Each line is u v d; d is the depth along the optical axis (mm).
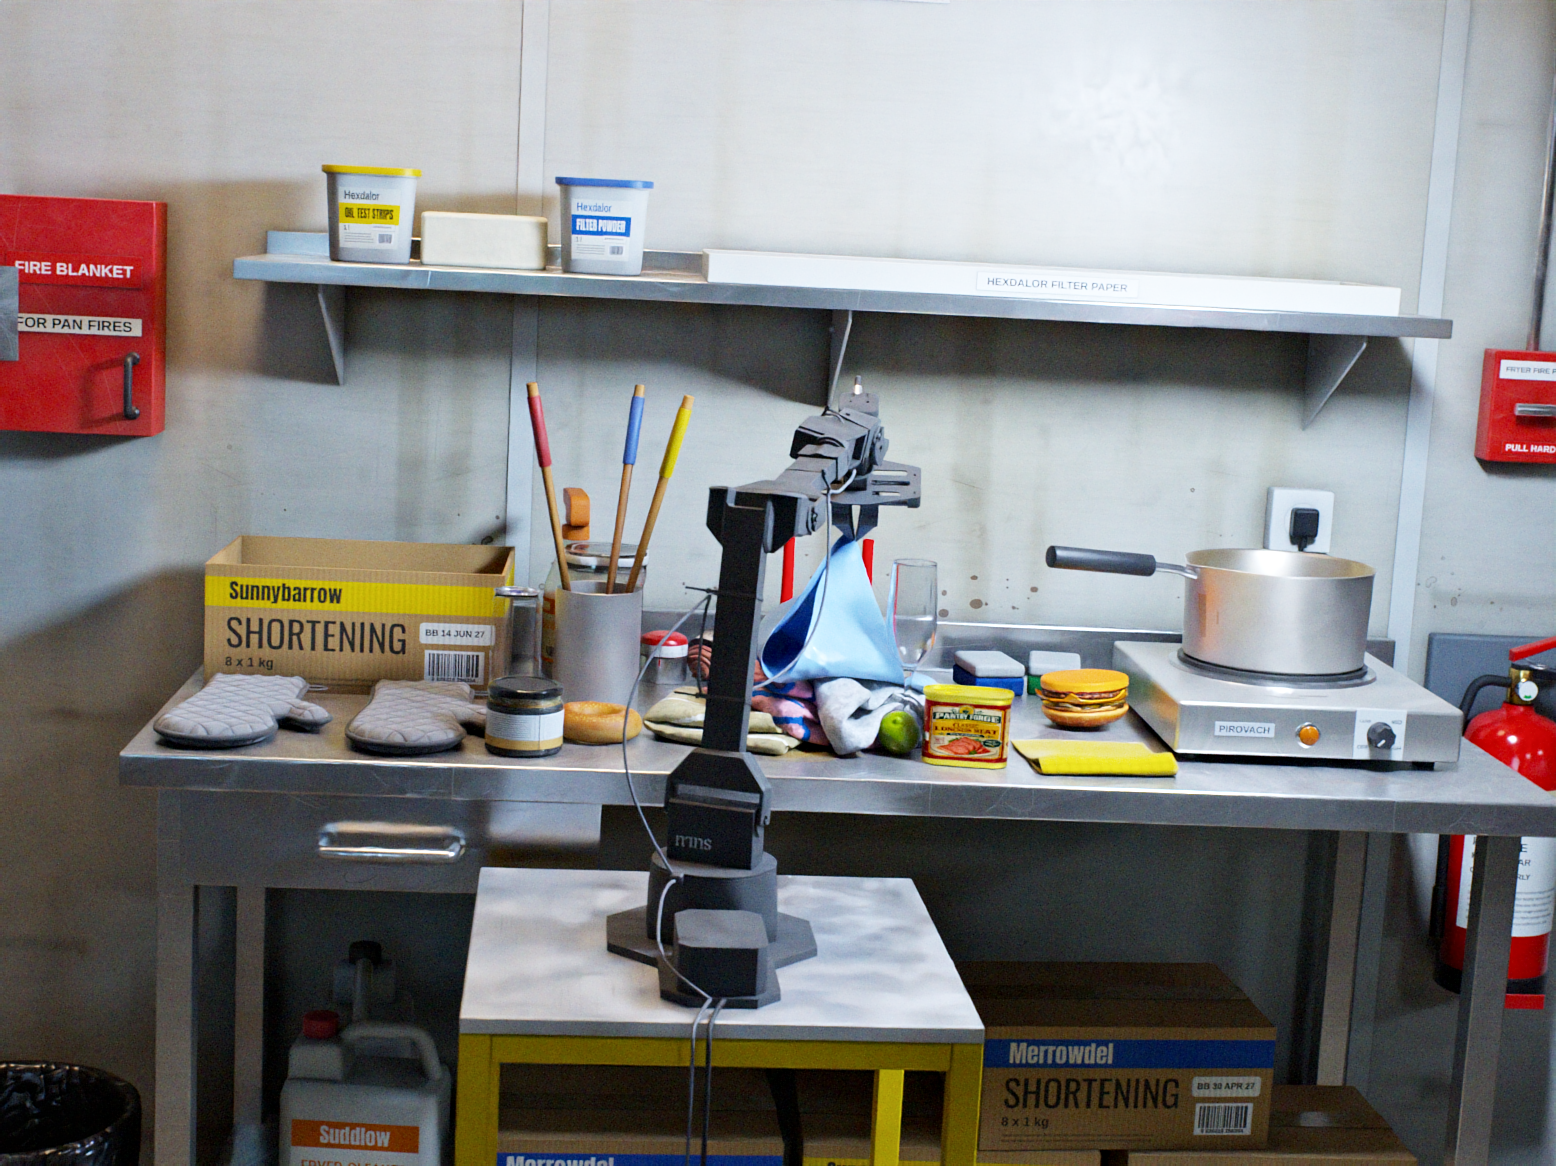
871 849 3266
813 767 2622
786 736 2688
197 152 3062
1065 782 2613
